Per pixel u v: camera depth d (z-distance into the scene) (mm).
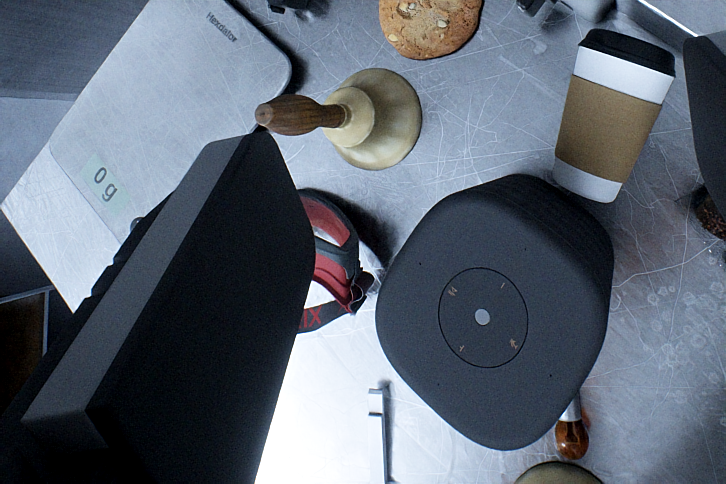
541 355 280
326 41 517
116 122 545
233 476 53
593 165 383
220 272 58
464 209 304
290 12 534
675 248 406
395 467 430
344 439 445
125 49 559
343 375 455
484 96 466
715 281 395
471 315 293
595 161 383
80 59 866
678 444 382
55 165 578
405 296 304
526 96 456
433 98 478
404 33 486
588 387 404
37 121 1633
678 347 393
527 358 281
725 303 390
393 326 303
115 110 548
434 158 468
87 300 58
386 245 465
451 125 469
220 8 536
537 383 278
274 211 72
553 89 451
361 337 457
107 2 844
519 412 278
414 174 470
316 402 457
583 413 402
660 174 418
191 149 515
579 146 388
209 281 56
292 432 458
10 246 1573
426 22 484
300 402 460
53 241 561
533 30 465
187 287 53
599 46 389
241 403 57
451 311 296
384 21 493
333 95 445
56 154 558
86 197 538
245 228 65
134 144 534
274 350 65
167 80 537
